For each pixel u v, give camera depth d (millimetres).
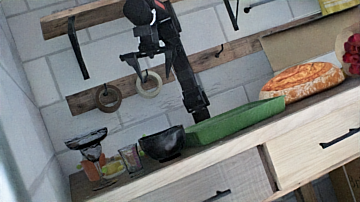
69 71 1656
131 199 914
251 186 1025
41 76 1621
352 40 1153
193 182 980
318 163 1089
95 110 1676
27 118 806
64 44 1658
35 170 573
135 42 1750
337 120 1118
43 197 535
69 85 1652
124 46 1734
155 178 933
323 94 1211
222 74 1859
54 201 690
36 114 1274
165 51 1068
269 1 1863
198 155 968
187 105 1391
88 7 1439
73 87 1656
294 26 1664
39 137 958
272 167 1058
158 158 1001
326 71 1274
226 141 994
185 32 1821
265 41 1639
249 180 1024
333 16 1762
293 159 1067
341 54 1245
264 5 1954
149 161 1144
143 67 1752
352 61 1194
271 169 1104
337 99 1100
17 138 497
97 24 1696
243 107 1347
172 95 1781
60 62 1648
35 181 531
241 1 1919
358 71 1188
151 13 1090
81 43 1681
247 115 1105
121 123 1706
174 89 1786
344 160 1140
